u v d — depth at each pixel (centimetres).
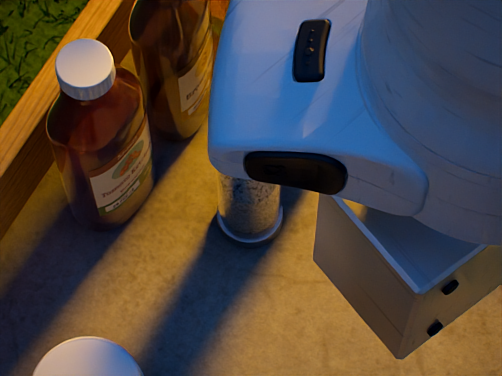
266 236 96.8
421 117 35.2
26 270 97.0
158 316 95.5
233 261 97.3
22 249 97.7
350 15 39.5
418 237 42.5
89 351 84.1
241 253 97.6
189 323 95.3
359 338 94.7
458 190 36.9
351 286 47.3
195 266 97.1
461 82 32.4
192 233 98.2
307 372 93.7
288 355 94.2
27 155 95.3
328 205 44.1
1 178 92.8
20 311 95.7
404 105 35.5
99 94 82.9
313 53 39.1
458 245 42.4
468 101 33.4
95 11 98.3
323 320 95.3
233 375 93.6
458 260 42.2
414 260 42.2
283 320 95.3
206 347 94.5
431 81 33.9
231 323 95.2
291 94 38.9
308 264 97.2
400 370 93.7
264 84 39.3
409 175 37.2
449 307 46.2
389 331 46.6
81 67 82.2
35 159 97.0
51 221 98.7
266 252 97.6
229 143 38.9
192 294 96.2
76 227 98.5
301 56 39.2
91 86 81.7
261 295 96.2
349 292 48.0
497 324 95.2
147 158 94.7
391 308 44.9
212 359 94.1
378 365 93.9
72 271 97.0
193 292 96.3
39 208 99.1
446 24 30.6
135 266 97.1
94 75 82.0
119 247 97.8
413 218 42.8
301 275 96.8
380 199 39.3
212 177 100.2
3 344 94.6
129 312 95.6
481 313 95.5
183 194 99.6
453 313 47.5
